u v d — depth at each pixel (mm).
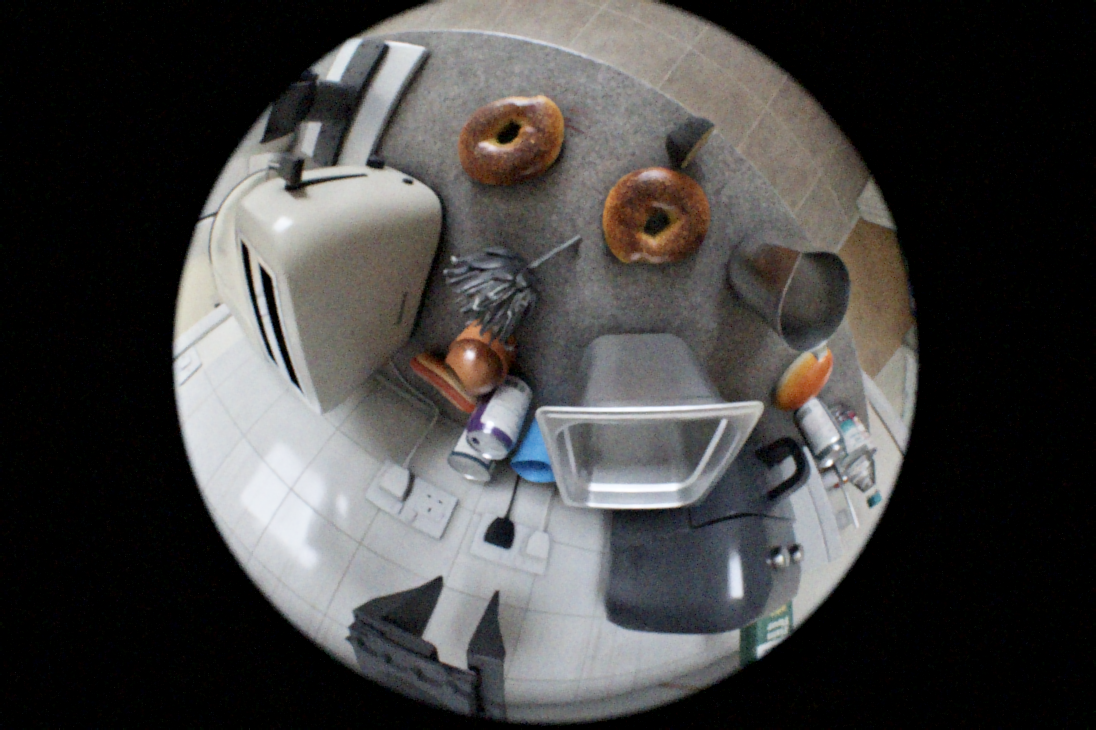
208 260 488
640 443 286
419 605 96
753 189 146
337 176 120
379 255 162
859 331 748
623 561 267
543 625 248
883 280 488
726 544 164
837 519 152
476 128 152
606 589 253
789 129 405
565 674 171
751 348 242
